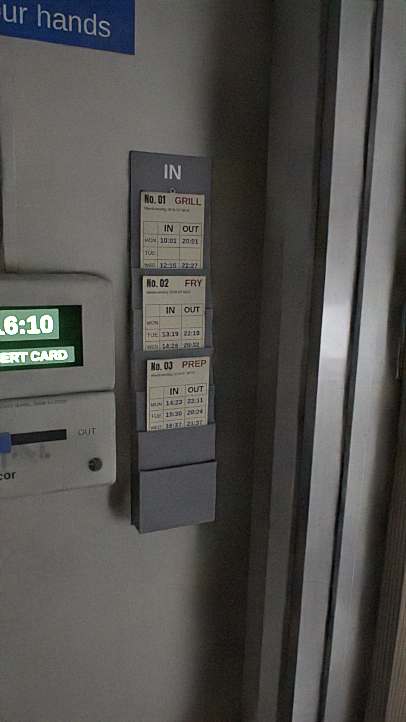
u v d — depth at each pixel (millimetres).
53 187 644
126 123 662
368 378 681
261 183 749
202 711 896
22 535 713
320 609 745
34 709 771
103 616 785
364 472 726
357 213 640
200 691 886
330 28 599
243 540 858
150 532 789
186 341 728
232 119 715
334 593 739
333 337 662
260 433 811
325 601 746
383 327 690
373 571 772
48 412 567
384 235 662
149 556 796
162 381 706
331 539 727
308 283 658
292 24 669
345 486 705
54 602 750
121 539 772
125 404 734
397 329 700
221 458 811
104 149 658
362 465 706
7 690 748
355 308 666
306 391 690
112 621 793
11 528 705
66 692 786
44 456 574
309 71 621
